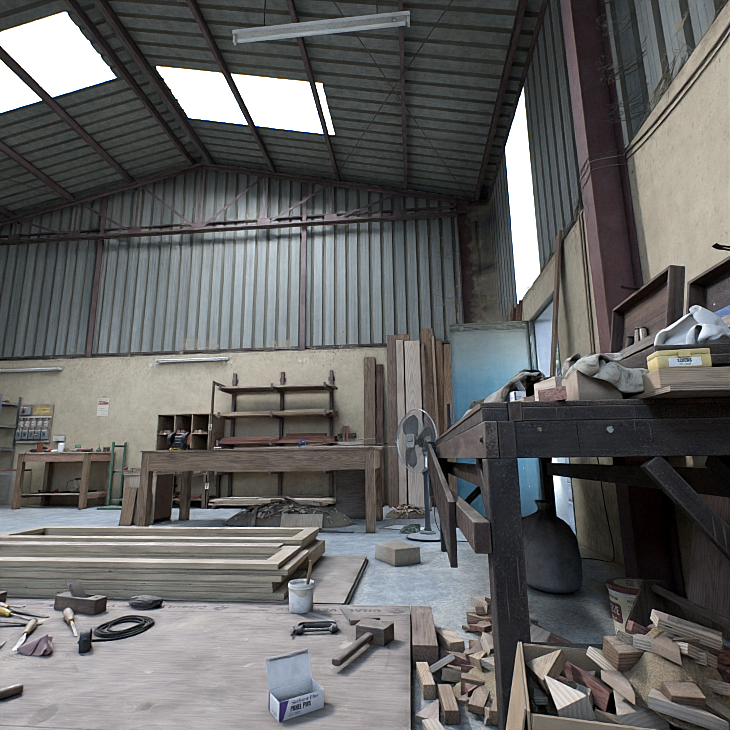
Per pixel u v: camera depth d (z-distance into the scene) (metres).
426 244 7.867
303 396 7.479
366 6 4.891
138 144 7.835
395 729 1.144
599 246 2.619
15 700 1.304
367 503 4.448
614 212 2.721
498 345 4.975
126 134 7.593
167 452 4.757
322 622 1.849
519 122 5.576
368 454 4.537
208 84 6.580
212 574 2.272
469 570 2.895
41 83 6.410
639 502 2.406
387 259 7.890
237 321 7.962
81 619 1.967
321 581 2.535
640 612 1.558
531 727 0.748
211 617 1.974
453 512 1.617
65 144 7.486
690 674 0.764
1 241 8.566
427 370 7.273
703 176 2.011
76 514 6.200
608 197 2.743
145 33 5.893
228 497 6.856
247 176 8.509
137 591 2.290
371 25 3.148
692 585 2.027
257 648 1.645
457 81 5.594
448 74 5.519
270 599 2.216
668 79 2.378
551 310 4.652
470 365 4.976
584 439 1.180
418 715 1.238
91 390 7.894
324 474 7.202
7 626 1.892
